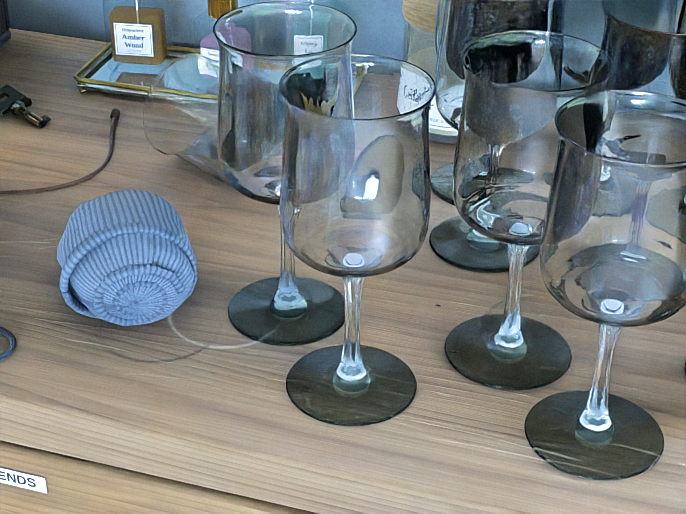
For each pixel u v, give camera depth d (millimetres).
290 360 775
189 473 724
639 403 744
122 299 766
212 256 873
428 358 778
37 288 838
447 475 690
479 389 753
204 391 749
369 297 833
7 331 791
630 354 784
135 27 1083
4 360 772
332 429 721
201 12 1171
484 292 839
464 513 676
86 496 801
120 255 770
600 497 677
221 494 767
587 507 670
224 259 870
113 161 987
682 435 720
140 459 731
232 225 908
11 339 784
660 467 697
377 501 691
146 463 731
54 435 742
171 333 797
